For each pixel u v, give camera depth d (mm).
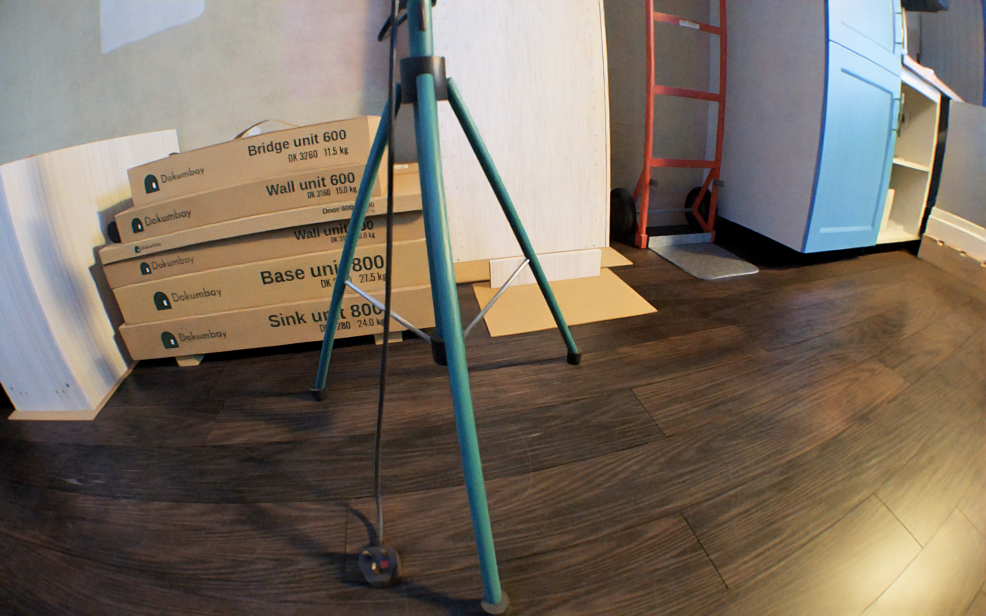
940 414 477
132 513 420
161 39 915
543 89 1164
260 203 697
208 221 684
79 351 602
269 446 595
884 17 758
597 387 721
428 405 698
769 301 983
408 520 481
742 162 1325
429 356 839
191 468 529
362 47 1128
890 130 963
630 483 517
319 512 485
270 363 823
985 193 852
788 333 828
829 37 773
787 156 1095
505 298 1064
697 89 1401
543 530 462
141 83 961
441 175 363
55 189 529
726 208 1472
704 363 758
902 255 1320
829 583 304
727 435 574
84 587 276
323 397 708
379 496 476
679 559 397
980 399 462
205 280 729
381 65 1170
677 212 1640
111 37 834
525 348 852
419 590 388
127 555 352
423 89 360
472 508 354
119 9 795
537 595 379
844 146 962
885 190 1082
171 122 1063
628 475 531
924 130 1105
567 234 1358
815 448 508
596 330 904
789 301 975
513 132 1198
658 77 1355
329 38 1089
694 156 1535
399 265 812
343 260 534
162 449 558
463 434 354
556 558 423
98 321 684
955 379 547
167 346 761
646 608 346
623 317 951
